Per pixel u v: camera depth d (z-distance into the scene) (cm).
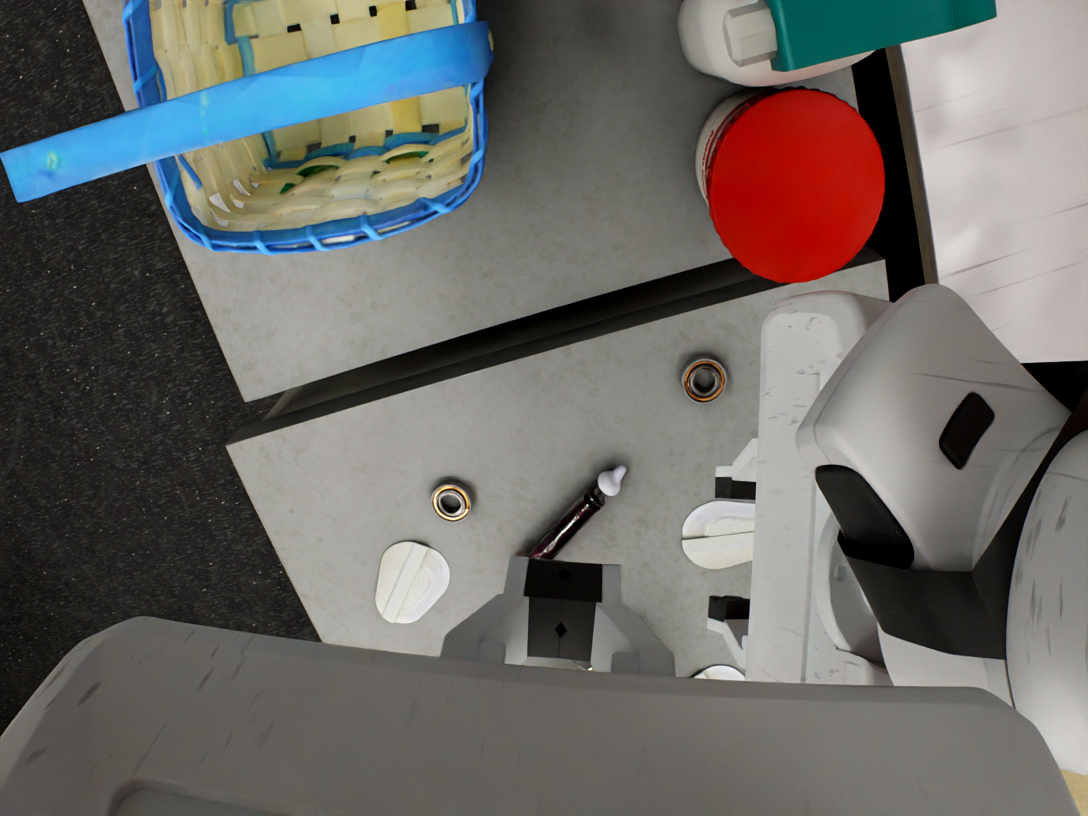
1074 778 187.8
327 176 43.7
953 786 11.9
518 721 13.1
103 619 182.9
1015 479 17.8
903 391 18.4
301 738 12.4
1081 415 17.8
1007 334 65.1
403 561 58.1
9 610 185.0
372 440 54.1
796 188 36.8
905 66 56.3
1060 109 56.4
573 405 52.0
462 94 45.2
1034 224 60.7
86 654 13.2
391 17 43.6
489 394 52.1
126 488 164.5
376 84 24.1
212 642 14.1
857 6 20.3
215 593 175.6
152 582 175.9
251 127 25.2
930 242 62.6
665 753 12.6
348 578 59.6
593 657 18.1
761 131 35.7
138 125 25.2
